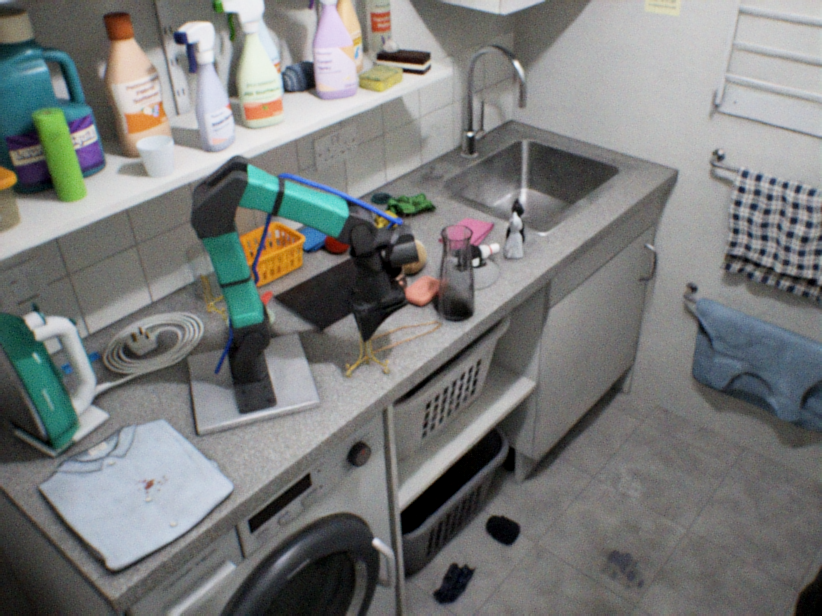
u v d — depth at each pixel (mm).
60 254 1550
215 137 1467
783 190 2080
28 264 1496
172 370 1574
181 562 1234
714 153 2240
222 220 1286
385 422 1659
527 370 2230
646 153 2390
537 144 2511
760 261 2214
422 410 1894
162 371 1571
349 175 2125
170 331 1680
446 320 1715
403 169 2297
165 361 1593
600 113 2431
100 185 1372
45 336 1328
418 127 2283
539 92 2542
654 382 2780
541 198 2552
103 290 1655
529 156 2545
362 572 1729
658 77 2255
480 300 1779
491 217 2098
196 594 1324
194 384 1514
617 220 2113
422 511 2256
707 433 2700
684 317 2572
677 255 2482
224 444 1405
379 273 1443
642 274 2531
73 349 1391
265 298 1765
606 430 2711
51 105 1299
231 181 1253
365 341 1542
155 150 1361
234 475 1345
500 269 1886
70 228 1273
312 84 1756
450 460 1978
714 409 2662
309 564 1532
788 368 2293
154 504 1275
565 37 2391
